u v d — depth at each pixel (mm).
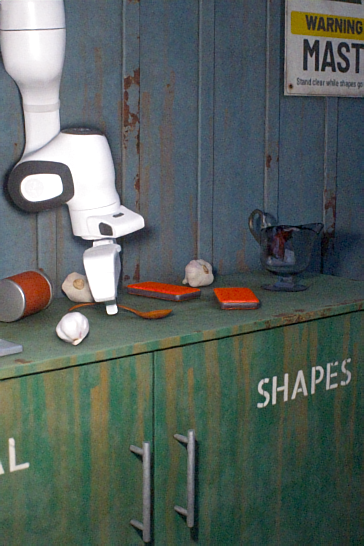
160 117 2058
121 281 2044
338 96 2386
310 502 1914
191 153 2123
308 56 2302
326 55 2342
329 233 2428
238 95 2190
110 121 1978
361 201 2503
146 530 1591
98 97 1952
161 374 1628
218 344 1702
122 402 1582
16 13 1592
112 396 1568
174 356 1641
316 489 1921
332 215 2427
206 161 2144
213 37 2114
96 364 1540
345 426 1953
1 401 1437
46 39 1608
